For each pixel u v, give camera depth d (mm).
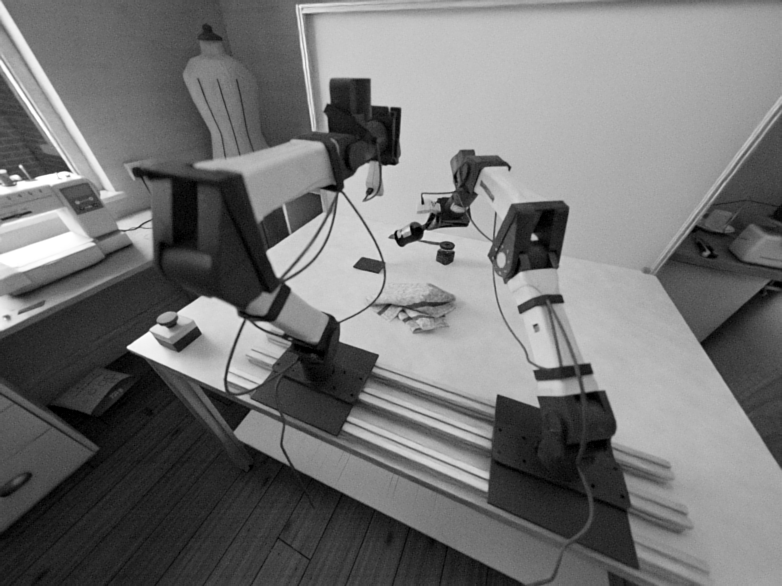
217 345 686
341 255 1030
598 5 679
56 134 1278
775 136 1080
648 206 873
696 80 691
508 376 632
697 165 778
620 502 410
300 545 1019
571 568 817
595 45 718
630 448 485
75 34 1186
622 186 867
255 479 1180
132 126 1440
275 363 592
